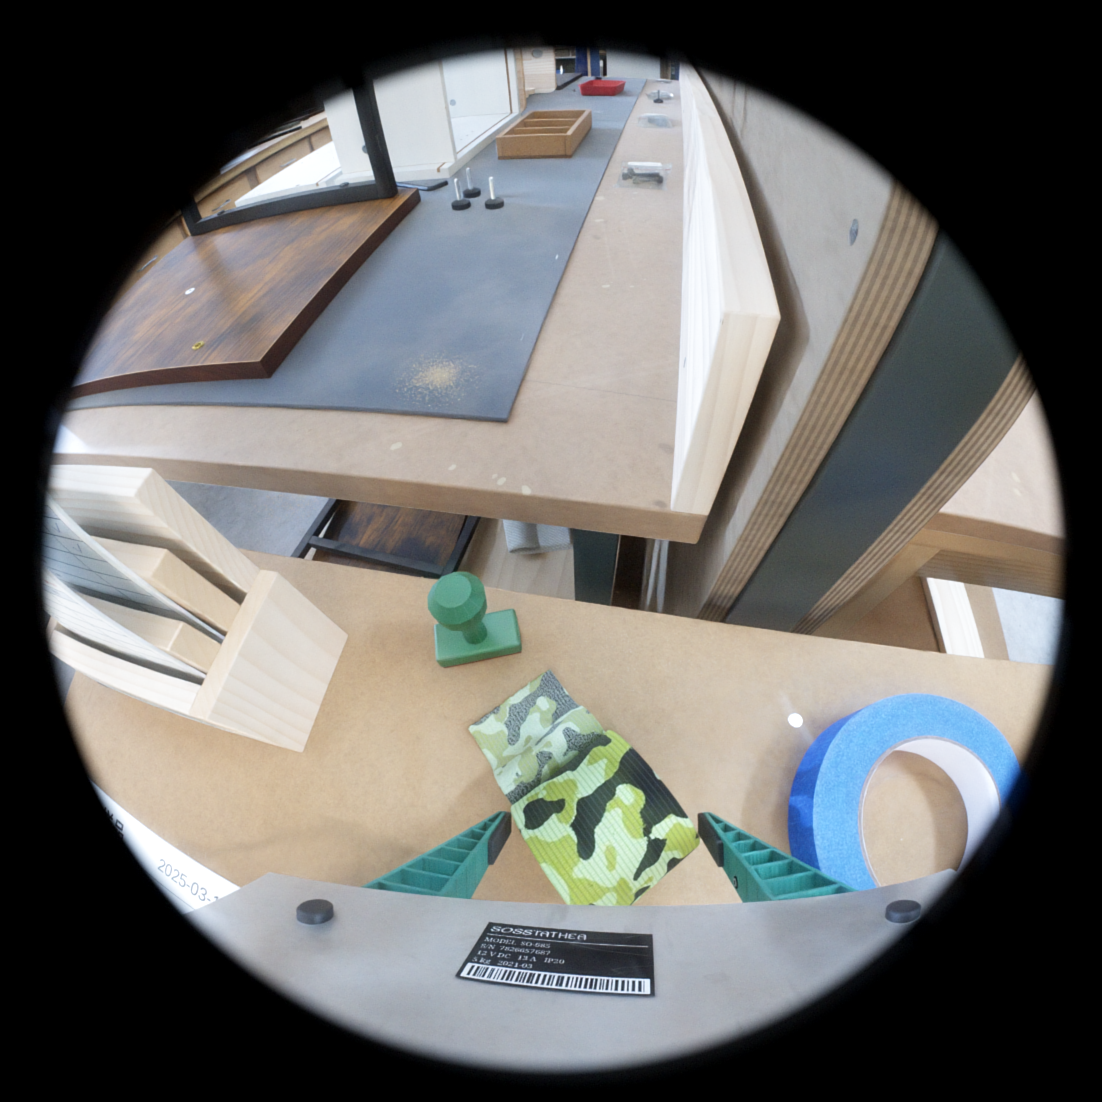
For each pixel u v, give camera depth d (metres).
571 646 0.237
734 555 0.234
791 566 0.227
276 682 0.191
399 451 0.294
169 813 0.197
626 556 1.177
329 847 0.190
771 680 0.221
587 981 0.051
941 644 0.787
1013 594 1.044
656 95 0.967
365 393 0.324
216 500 1.377
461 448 0.292
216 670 0.163
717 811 0.192
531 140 0.606
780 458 0.173
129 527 0.148
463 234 0.472
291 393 0.332
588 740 0.191
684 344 0.299
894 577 0.312
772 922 0.062
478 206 0.520
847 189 0.114
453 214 0.510
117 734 0.219
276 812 0.199
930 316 0.110
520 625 0.245
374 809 0.199
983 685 0.209
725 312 0.154
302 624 0.206
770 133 0.205
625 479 0.270
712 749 0.206
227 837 0.192
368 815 0.198
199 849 0.188
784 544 0.213
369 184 0.503
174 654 0.148
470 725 0.218
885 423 0.144
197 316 0.390
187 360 0.345
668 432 0.289
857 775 0.172
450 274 0.418
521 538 0.937
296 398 0.328
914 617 0.830
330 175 0.638
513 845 0.189
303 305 0.374
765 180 0.221
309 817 0.198
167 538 0.149
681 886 0.177
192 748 0.216
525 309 0.372
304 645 0.209
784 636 0.233
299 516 1.315
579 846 0.142
